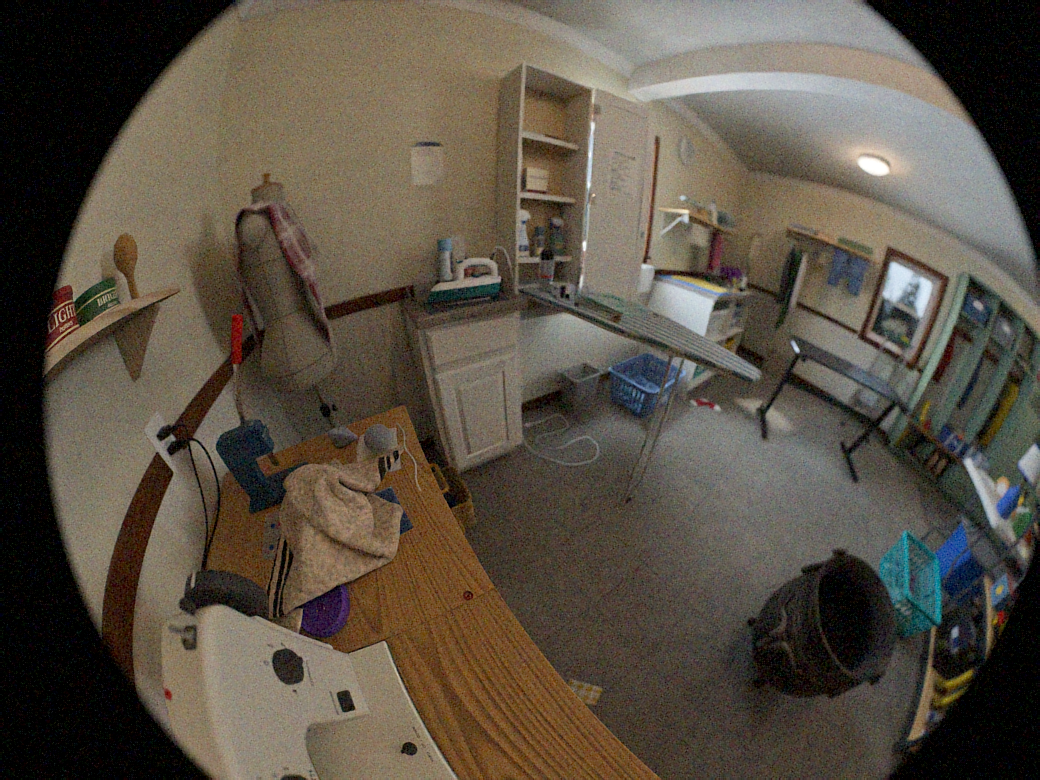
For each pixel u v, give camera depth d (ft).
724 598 2.770
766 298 8.758
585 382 5.806
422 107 2.068
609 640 2.495
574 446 5.409
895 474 4.056
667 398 6.619
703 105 3.581
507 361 3.761
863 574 1.379
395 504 1.303
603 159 3.298
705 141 5.038
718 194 6.601
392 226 2.859
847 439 5.554
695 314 5.888
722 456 5.195
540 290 3.865
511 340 3.626
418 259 3.340
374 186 2.405
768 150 4.508
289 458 1.505
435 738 0.462
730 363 2.229
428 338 2.916
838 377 6.993
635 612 2.788
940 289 2.493
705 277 7.596
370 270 2.992
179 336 0.864
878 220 3.696
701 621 2.556
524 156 3.261
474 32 1.548
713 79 2.083
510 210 3.303
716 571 3.145
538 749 0.475
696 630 2.464
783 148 3.975
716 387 7.655
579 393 5.881
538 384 6.099
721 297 5.363
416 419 4.633
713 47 1.584
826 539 3.155
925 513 2.630
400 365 3.982
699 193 6.045
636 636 2.512
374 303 3.230
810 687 0.909
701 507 4.158
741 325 8.013
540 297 3.642
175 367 0.818
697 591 2.932
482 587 1.056
